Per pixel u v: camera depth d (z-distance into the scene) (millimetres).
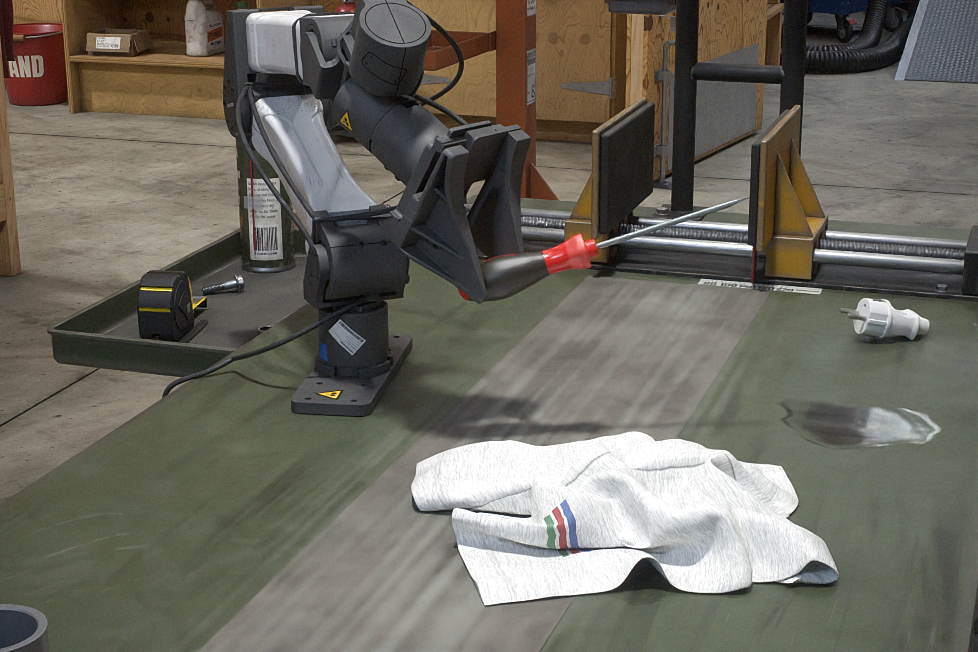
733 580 1120
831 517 1237
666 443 1256
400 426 1420
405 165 1351
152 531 1220
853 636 1062
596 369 1556
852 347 1616
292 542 1201
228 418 1440
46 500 1274
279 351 1613
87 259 4054
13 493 2694
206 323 1853
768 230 1787
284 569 1157
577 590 1119
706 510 1145
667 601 1110
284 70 1549
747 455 1354
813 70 6661
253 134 1637
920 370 1550
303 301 1940
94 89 5922
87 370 3270
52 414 3038
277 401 1480
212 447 1376
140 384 3191
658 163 4790
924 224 4340
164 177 4921
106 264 4010
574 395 1489
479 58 5345
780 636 1063
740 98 5295
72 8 5850
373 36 1312
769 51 6580
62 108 6020
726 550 1137
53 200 4649
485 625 1078
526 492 1230
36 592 1127
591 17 5192
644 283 1828
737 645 1052
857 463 1336
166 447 1377
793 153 1881
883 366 1562
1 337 3473
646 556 1121
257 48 1601
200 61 5723
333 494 1283
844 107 5957
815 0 7486
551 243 1975
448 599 1113
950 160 5093
